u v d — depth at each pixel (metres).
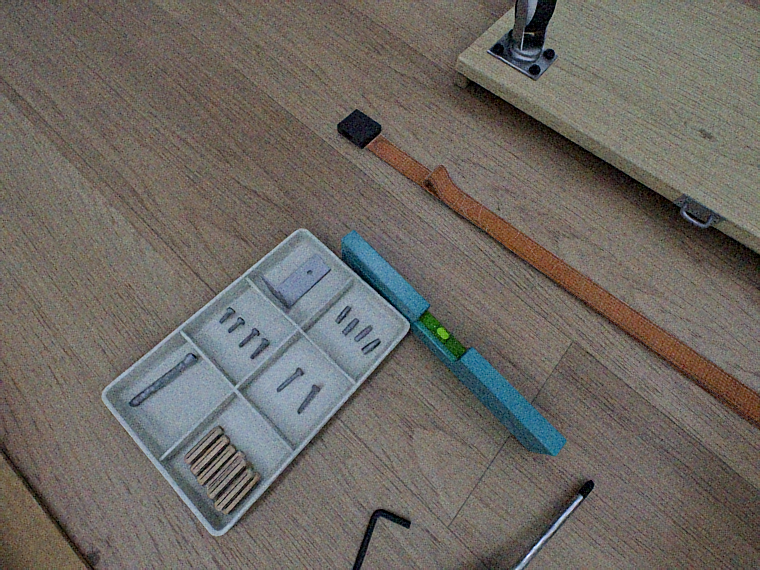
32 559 0.222
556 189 0.375
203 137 0.361
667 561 0.255
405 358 0.294
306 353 0.285
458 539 0.249
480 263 0.333
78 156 0.340
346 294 0.307
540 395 0.292
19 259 0.297
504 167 0.380
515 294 0.324
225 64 0.402
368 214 0.343
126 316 0.287
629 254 0.352
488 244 0.342
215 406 0.252
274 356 0.276
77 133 0.349
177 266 0.307
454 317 0.311
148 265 0.305
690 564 0.255
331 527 0.245
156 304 0.293
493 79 0.376
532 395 0.291
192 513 0.241
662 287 0.341
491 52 0.384
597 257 0.347
